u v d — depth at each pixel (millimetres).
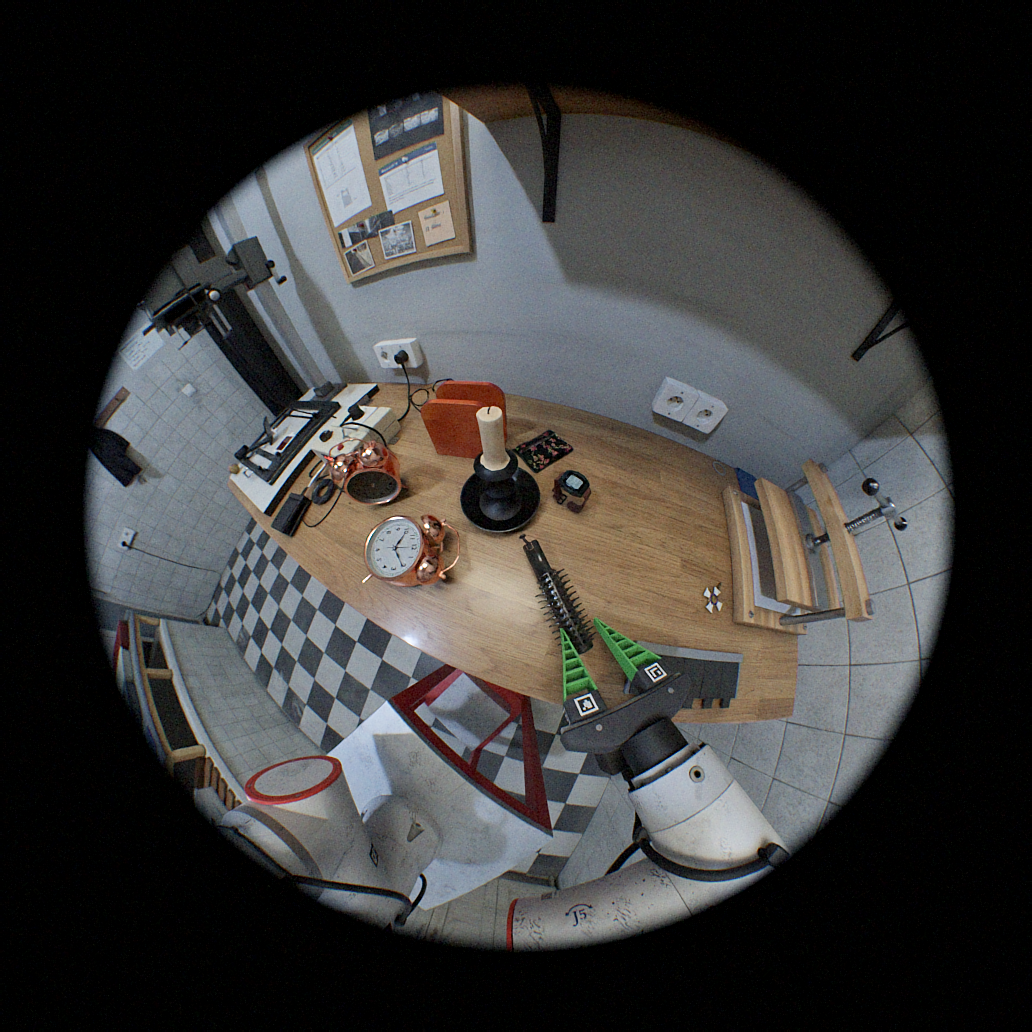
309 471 445
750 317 181
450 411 335
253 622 867
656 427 488
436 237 221
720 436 413
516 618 302
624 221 150
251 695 546
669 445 481
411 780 178
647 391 417
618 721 130
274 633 864
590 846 344
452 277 307
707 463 459
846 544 132
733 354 253
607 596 315
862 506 162
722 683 222
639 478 425
